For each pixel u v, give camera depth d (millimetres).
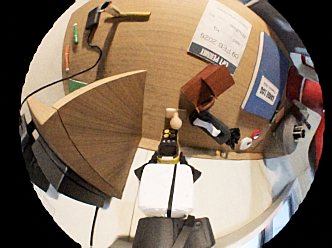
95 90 68
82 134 60
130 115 190
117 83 107
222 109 273
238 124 303
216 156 361
